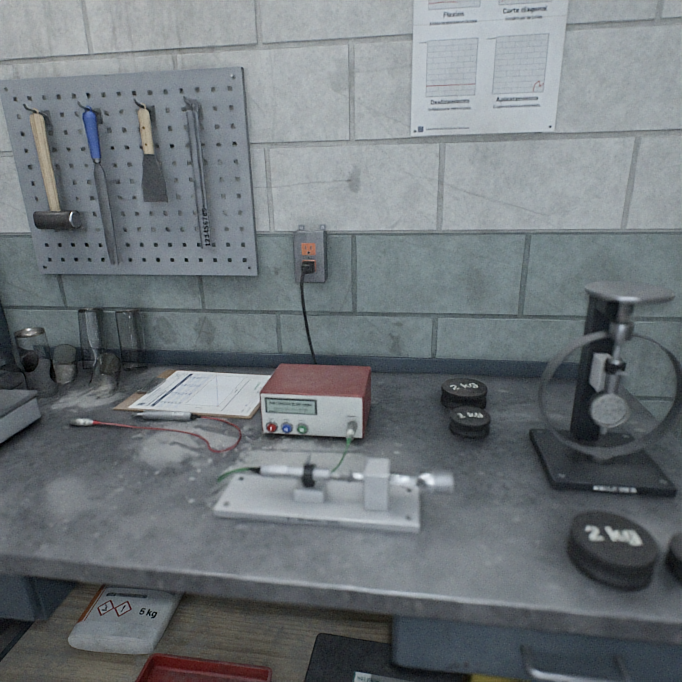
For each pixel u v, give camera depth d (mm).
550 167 1028
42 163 1121
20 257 1276
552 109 990
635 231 1048
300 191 1118
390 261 1141
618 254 1065
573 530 607
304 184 1112
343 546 642
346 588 577
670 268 1059
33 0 1068
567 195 1041
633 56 945
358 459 841
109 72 1094
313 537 659
